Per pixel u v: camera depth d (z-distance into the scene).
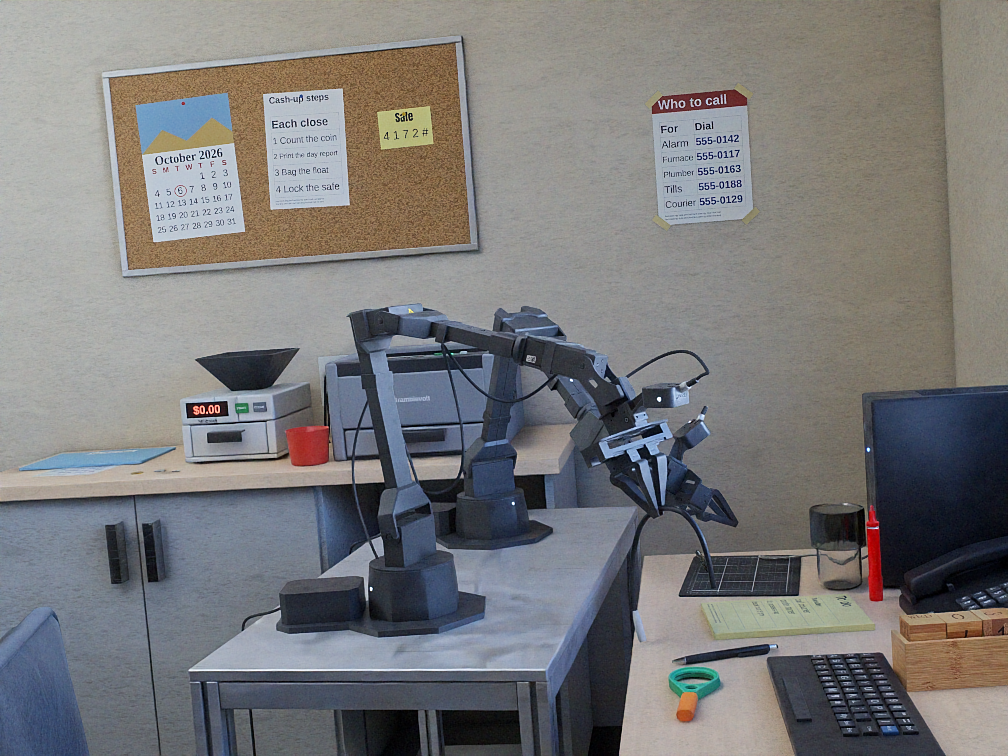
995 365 2.505
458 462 2.539
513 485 2.296
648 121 2.924
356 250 3.038
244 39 3.038
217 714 1.625
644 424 1.597
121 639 2.693
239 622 2.652
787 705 1.345
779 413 2.949
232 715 1.659
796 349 2.929
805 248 2.903
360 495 2.917
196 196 3.080
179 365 3.142
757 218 2.912
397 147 2.998
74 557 2.689
